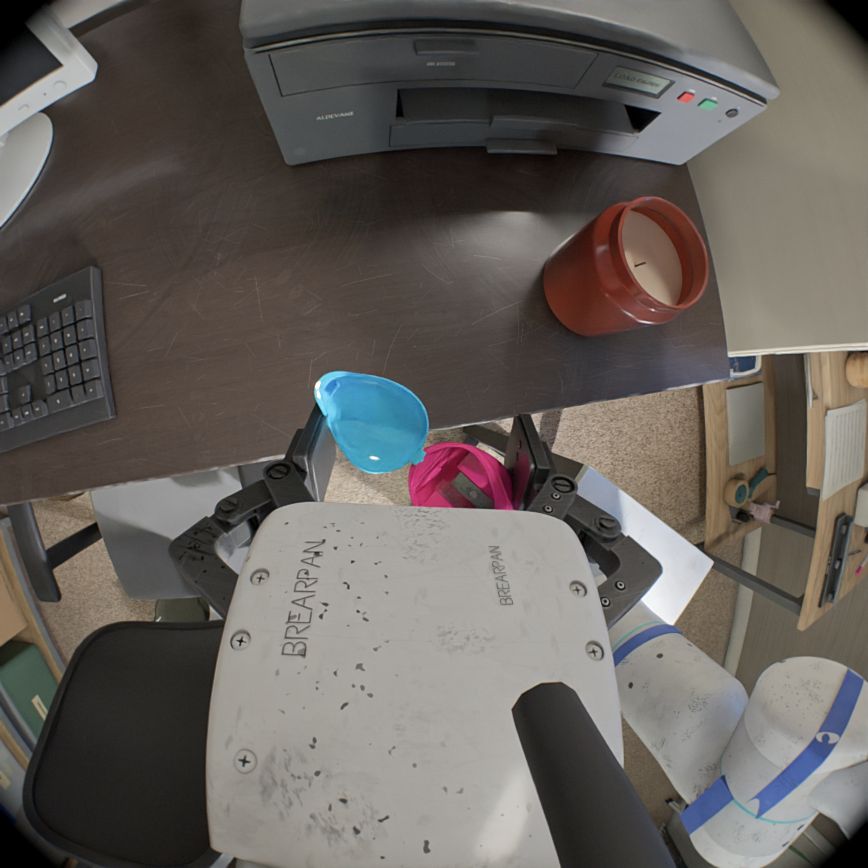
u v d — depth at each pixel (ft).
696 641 5.196
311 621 0.258
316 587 0.284
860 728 0.373
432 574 0.303
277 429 1.026
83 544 2.133
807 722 0.473
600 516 0.433
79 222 0.850
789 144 0.725
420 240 1.027
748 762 0.556
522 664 0.241
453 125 0.874
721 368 1.211
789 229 0.866
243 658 0.230
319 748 0.182
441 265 1.043
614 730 0.206
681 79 0.624
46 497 0.925
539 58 0.612
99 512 2.185
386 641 0.249
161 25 0.769
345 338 1.028
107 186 0.853
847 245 0.671
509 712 0.211
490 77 0.681
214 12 0.802
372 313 1.031
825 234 0.736
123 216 0.880
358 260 1.010
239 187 0.934
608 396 1.151
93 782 0.939
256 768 0.167
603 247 0.759
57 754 0.976
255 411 1.013
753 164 0.903
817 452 2.352
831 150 0.589
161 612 3.264
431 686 0.223
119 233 0.886
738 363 3.919
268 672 0.222
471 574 0.306
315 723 0.196
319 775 0.168
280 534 0.331
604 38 0.534
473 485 0.590
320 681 0.220
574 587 0.309
